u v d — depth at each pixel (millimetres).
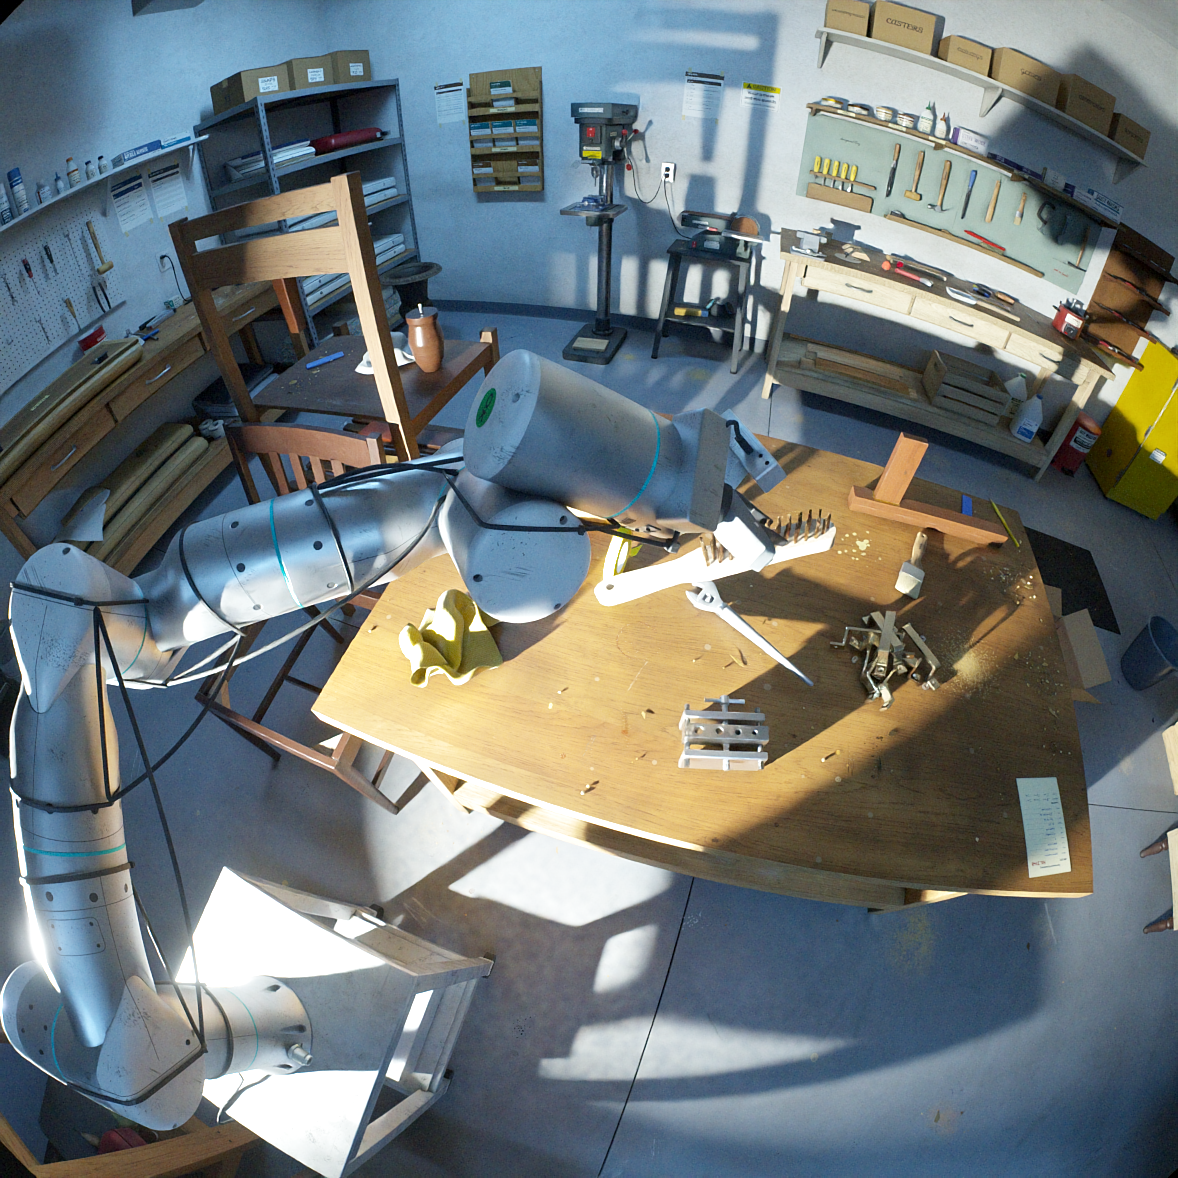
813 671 815
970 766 693
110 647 266
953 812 647
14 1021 131
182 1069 206
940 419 2464
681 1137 792
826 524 556
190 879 1120
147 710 1464
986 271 2192
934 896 892
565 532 375
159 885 1082
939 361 2411
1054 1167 450
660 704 778
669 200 2569
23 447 1080
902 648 759
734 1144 767
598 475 360
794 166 2188
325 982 529
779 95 1887
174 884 1097
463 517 381
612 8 1683
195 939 527
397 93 2230
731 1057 935
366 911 1045
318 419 2625
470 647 827
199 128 1525
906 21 1186
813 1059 908
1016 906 1099
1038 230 1838
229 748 1418
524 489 364
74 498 1750
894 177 2011
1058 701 757
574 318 3379
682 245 2600
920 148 1820
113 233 1433
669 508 395
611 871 1272
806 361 2646
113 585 293
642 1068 925
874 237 2340
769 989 1050
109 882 236
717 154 2268
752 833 650
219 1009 356
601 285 2876
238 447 1058
